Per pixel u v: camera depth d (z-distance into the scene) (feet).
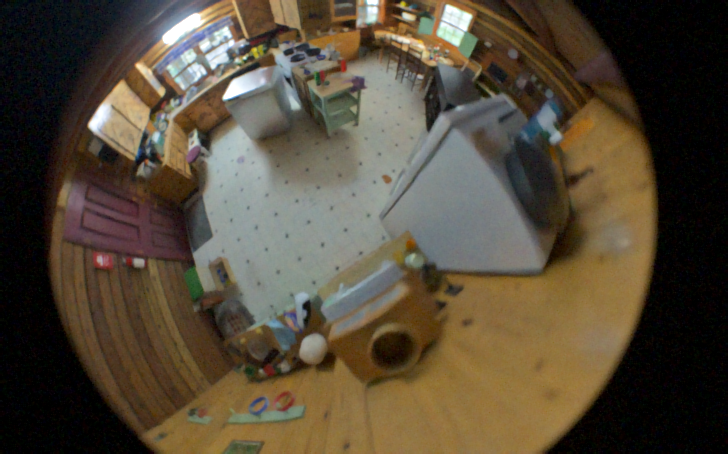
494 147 1.548
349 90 5.695
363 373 1.633
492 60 5.556
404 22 8.160
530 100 4.784
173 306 3.686
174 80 4.565
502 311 1.404
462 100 5.183
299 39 6.453
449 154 1.933
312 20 3.700
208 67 5.501
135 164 3.718
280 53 6.285
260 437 0.777
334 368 2.523
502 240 1.708
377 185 7.340
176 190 6.099
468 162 1.713
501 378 0.634
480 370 0.903
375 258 3.808
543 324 0.716
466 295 2.386
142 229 3.613
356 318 2.104
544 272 1.210
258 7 3.575
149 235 3.938
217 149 8.043
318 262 6.506
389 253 3.835
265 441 0.706
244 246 6.622
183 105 5.596
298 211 7.034
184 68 4.475
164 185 5.253
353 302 2.721
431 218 3.217
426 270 3.600
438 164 2.238
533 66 3.346
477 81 7.251
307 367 2.965
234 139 8.177
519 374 0.518
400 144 7.936
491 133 1.611
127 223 2.845
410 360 1.480
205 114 7.022
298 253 6.589
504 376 0.628
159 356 1.769
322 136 8.039
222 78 5.956
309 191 7.263
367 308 2.263
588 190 0.960
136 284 2.432
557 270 1.003
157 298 3.125
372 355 1.541
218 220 6.913
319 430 0.957
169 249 4.906
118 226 2.323
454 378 1.034
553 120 0.858
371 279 2.831
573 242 0.951
